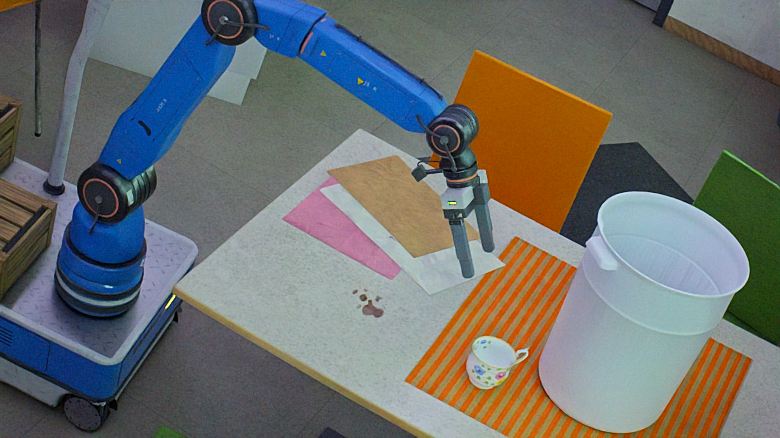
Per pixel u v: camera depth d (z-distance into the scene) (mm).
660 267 2682
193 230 3829
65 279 2951
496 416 2503
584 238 4438
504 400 2550
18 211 3021
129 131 2792
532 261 2977
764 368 2914
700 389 2776
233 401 3304
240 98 4451
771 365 2932
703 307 2400
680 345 2442
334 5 5288
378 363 2523
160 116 2759
